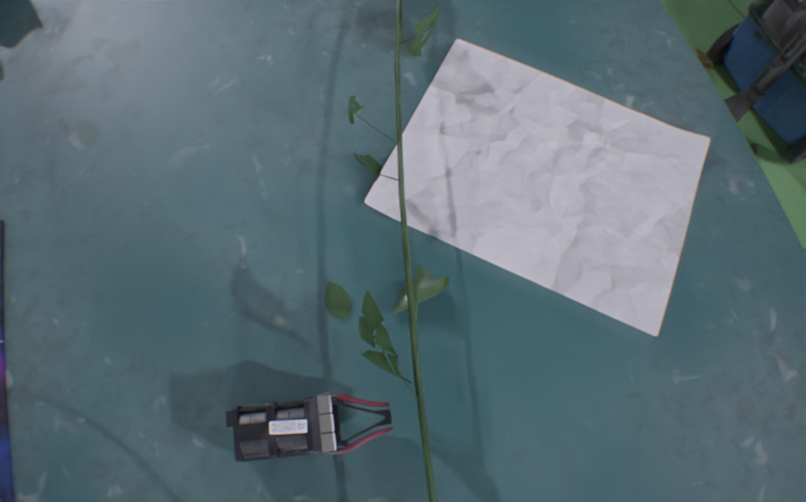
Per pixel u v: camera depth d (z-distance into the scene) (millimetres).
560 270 459
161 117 510
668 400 420
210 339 432
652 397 421
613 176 494
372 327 367
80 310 438
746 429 410
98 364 422
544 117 515
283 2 568
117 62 536
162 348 428
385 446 405
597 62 546
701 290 455
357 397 418
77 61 537
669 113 524
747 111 1483
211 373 422
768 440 407
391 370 371
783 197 1378
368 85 527
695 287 456
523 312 446
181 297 445
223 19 558
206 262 457
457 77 532
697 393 422
